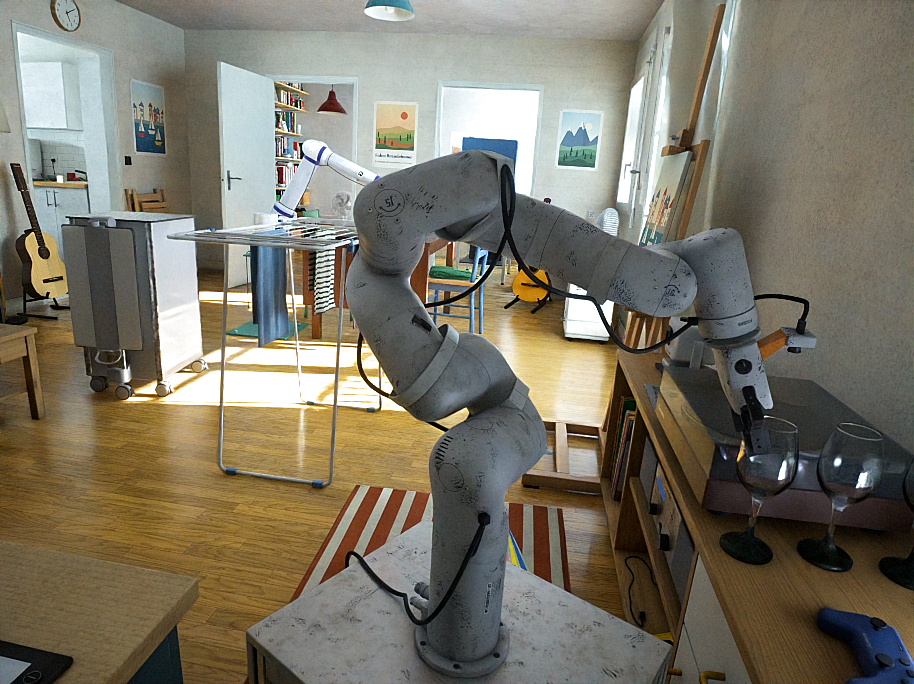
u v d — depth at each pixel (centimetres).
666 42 360.0
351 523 189.7
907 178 112.4
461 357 68.5
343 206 834.9
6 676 41.7
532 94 786.5
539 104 546.3
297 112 841.1
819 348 142.1
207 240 173.7
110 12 479.2
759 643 66.7
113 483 203.6
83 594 51.5
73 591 51.8
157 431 246.1
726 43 243.9
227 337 390.0
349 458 234.4
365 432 259.2
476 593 67.4
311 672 68.2
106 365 279.1
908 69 114.5
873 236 122.8
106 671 43.7
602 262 67.6
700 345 155.0
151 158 553.4
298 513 194.0
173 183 591.4
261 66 576.6
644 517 134.9
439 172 64.8
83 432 240.2
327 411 279.3
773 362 168.6
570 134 549.4
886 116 121.3
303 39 563.7
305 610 78.1
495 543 66.4
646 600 140.8
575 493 218.5
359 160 586.6
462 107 804.8
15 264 416.4
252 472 214.7
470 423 66.3
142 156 540.4
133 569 55.3
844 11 143.2
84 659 44.6
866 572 80.9
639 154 451.3
